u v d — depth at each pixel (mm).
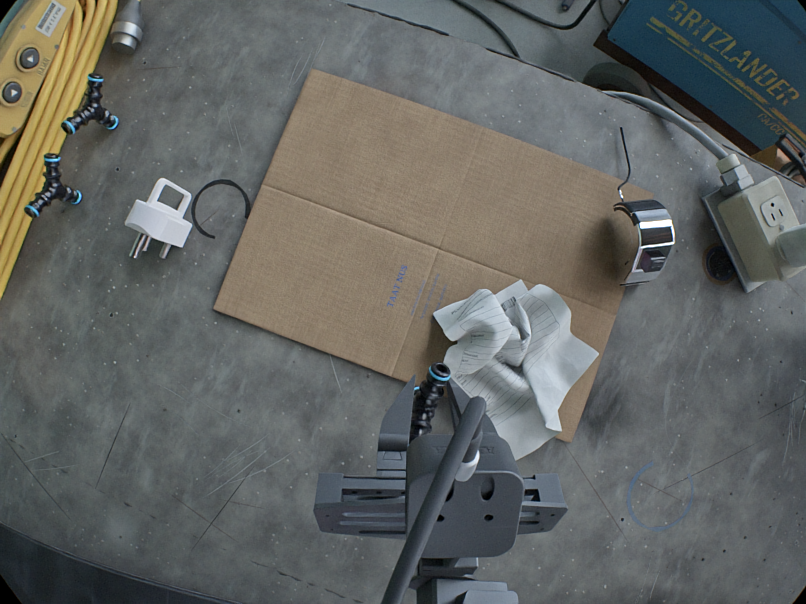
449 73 473
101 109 436
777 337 457
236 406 455
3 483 451
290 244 459
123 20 443
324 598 444
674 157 468
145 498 450
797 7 700
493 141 464
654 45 1095
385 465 258
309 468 452
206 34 477
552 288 456
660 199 465
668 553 445
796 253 388
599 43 1242
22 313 461
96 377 457
